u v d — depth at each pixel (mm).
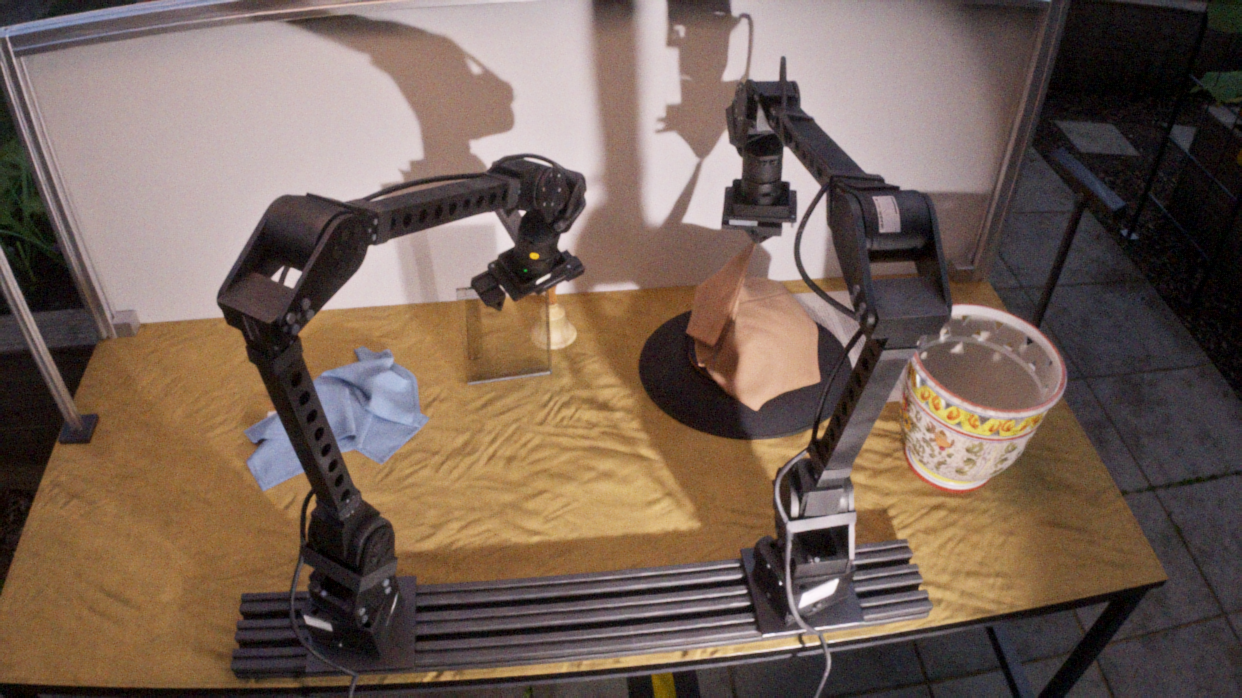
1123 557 1216
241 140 1385
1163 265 2984
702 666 1153
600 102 1422
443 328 1596
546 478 1340
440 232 1552
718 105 1448
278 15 1219
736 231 1622
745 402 1404
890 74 1439
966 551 1236
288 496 1303
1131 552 1222
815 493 1027
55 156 1336
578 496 1315
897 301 778
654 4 1321
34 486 2151
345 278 803
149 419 1414
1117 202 1231
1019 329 1291
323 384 1453
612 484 1333
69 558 1195
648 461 1368
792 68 1416
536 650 1090
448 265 1600
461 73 1361
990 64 1440
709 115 1459
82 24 1173
